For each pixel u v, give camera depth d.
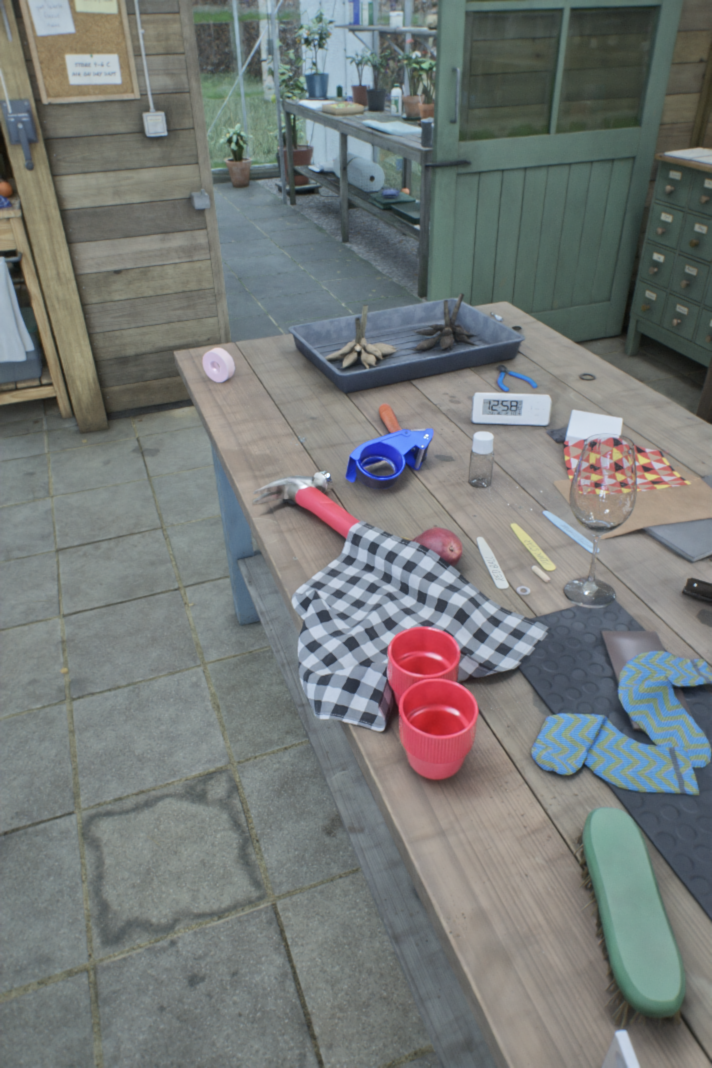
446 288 3.477
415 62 4.843
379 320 1.876
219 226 6.063
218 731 1.894
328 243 5.583
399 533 1.187
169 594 2.334
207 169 2.917
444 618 1.003
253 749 1.847
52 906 1.536
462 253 3.423
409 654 0.895
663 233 3.367
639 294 3.594
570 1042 0.609
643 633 0.976
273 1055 1.312
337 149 6.831
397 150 4.393
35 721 1.934
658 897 0.652
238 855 1.620
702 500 1.221
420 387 1.624
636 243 3.702
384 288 4.702
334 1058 1.306
